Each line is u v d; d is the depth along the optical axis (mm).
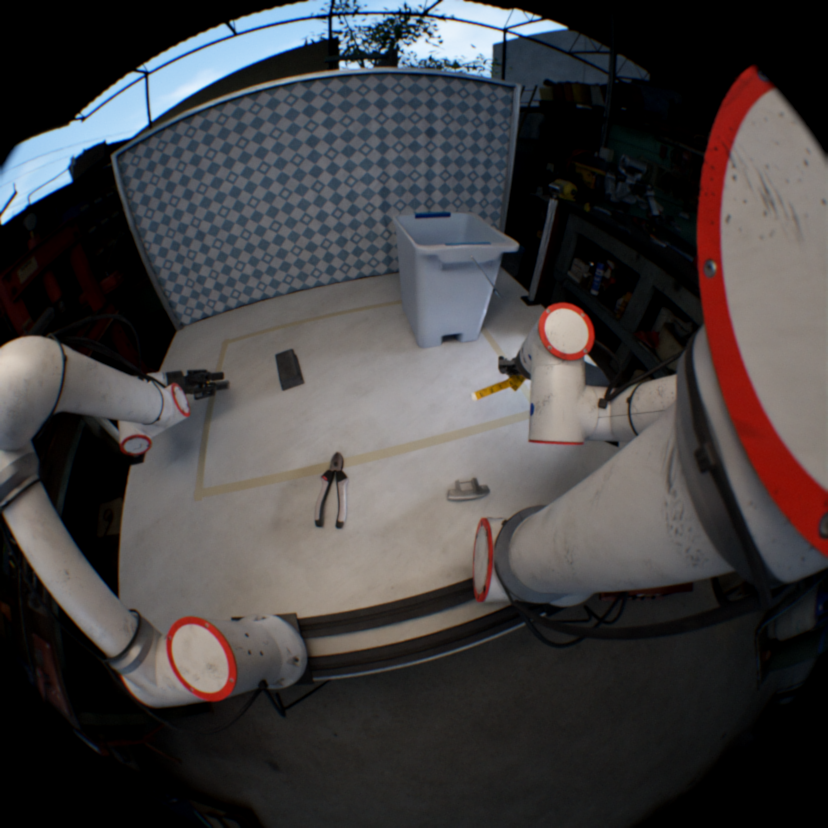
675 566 81
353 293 1120
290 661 333
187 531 527
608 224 1511
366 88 592
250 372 849
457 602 446
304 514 583
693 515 70
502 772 506
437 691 822
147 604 389
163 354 1694
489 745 625
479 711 749
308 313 1039
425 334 859
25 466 108
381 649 390
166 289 888
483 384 817
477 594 338
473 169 936
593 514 138
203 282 947
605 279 1894
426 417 746
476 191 1018
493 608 467
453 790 452
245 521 562
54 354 140
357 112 664
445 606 442
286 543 540
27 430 108
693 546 70
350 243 1070
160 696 144
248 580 481
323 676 349
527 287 2654
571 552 158
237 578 480
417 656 384
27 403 103
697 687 519
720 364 52
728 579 890
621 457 132
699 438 59
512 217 4299
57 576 107
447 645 396
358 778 495
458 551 542
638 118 1679
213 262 911
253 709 672
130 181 486
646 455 104
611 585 131
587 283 2019
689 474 68
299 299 1108
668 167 1655
